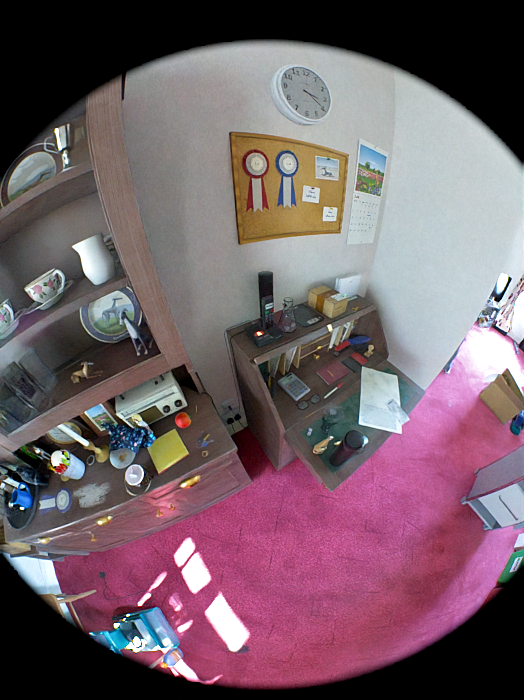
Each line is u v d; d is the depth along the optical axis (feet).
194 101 0.851
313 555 3.070
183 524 3.540
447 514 3.088
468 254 2.156
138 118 0.753
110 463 1.971
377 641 1.284
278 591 2.547
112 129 0.396
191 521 3.607
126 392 2.182
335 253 3.230
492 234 1.604
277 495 4.074
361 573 2.635
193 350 2.918
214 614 2.117
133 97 0.544
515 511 1.611
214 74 0.650
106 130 0.381
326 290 3.169
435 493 3.557
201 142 1.229
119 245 0.850
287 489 4.164
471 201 1.614
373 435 2.600
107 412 2.139
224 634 1.768
